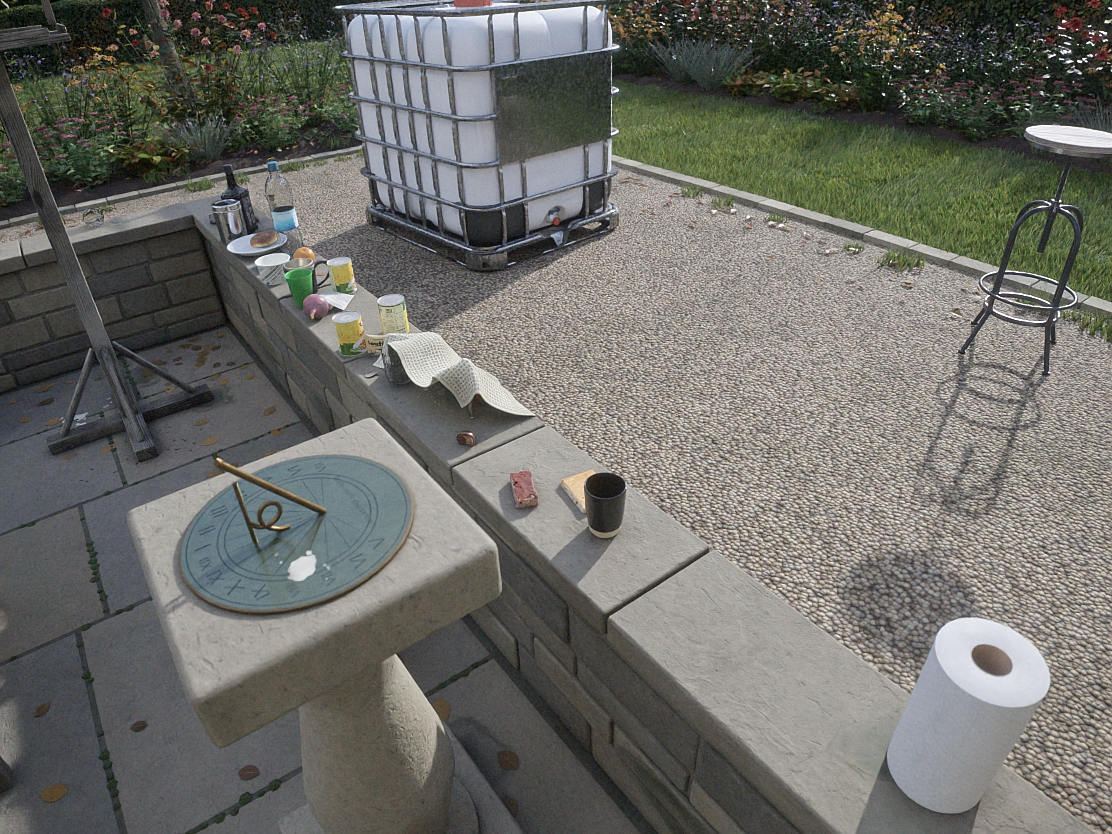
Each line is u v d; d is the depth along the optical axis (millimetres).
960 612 1692
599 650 1288
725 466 2203
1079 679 1515
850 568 1829
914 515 1987
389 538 814
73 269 2313
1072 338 2838
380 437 992
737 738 961
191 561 789
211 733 674
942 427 2340
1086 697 1477
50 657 1765
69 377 3009
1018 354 2737
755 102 7128
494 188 3377
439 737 1105
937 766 820
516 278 3491
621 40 8912
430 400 1713
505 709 1628
